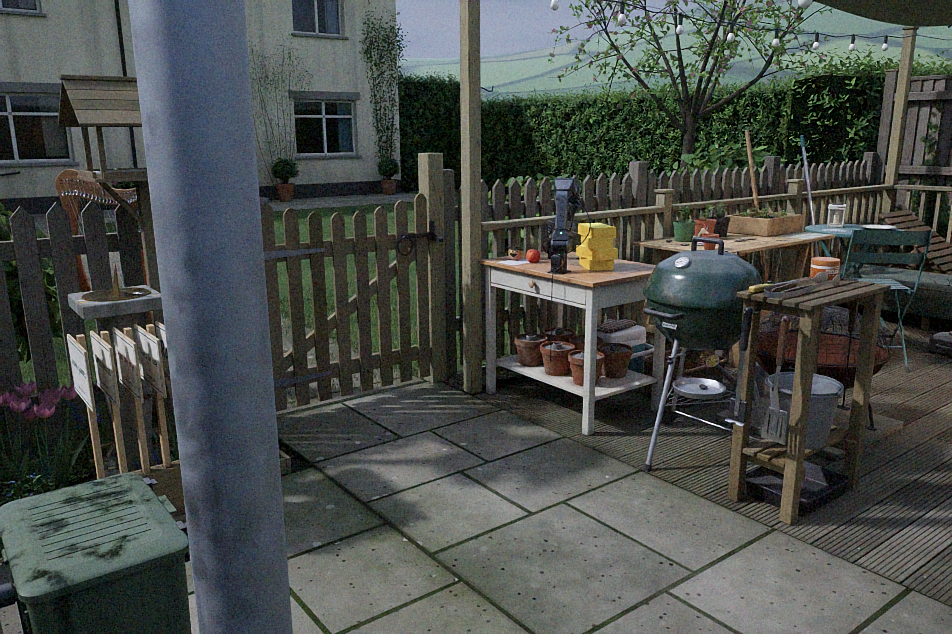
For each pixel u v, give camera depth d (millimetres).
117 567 1362
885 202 6493
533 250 3724
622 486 2946
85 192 3733
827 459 3179
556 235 3445
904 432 3463
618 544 2531
